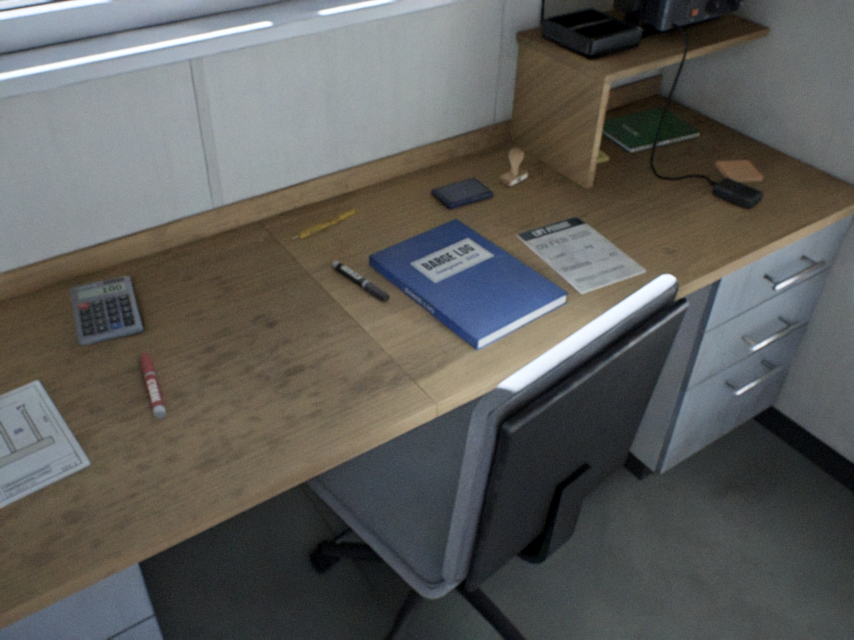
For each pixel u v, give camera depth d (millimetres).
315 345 1330
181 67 1372
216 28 1302
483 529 1155
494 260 1490
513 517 1202
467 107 1791
